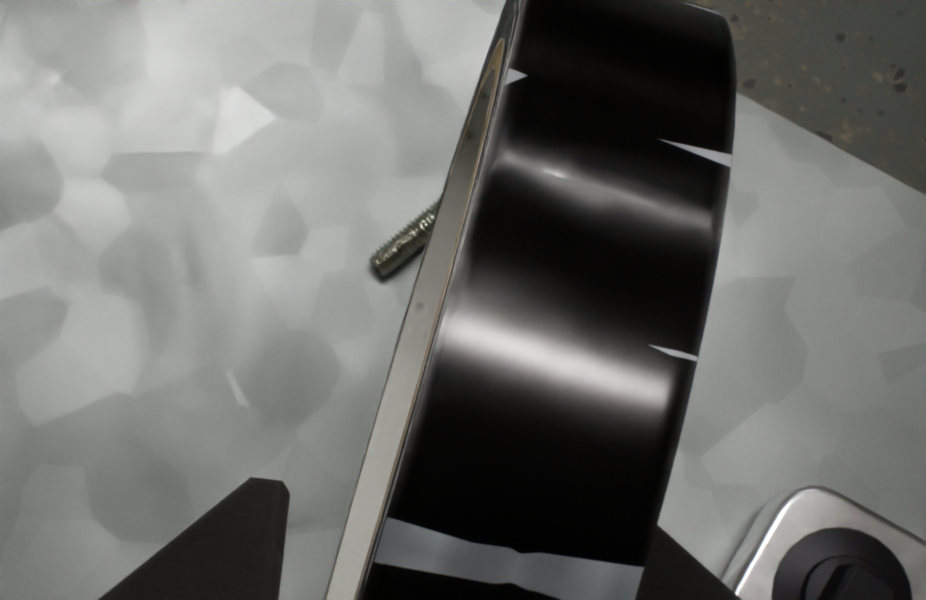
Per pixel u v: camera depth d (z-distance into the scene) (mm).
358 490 224
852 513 302
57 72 323
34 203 317
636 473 130
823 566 296
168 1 328
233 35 328
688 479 318
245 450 311
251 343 315
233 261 318
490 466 129
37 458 307
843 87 1309
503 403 129
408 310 225
